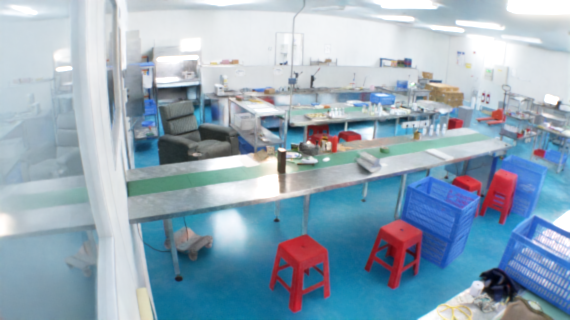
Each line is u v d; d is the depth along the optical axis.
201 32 8.768
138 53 6.256
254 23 9.338
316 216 3.776
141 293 1.466
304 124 4.726
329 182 2.812
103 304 0.733
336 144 3.506
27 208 1.082
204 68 6.555
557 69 8.824
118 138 2.131
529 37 6.850
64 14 0.946
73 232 1.207
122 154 2.577
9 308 1.152
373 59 11.598
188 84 8.413
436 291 2.541
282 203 4.046
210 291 2.539
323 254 2.396
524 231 1.684
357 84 8.333
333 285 2.676
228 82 6.878
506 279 1.471
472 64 12.198
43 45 0.945
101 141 1.142
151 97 8.752
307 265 2.327
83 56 0.823
